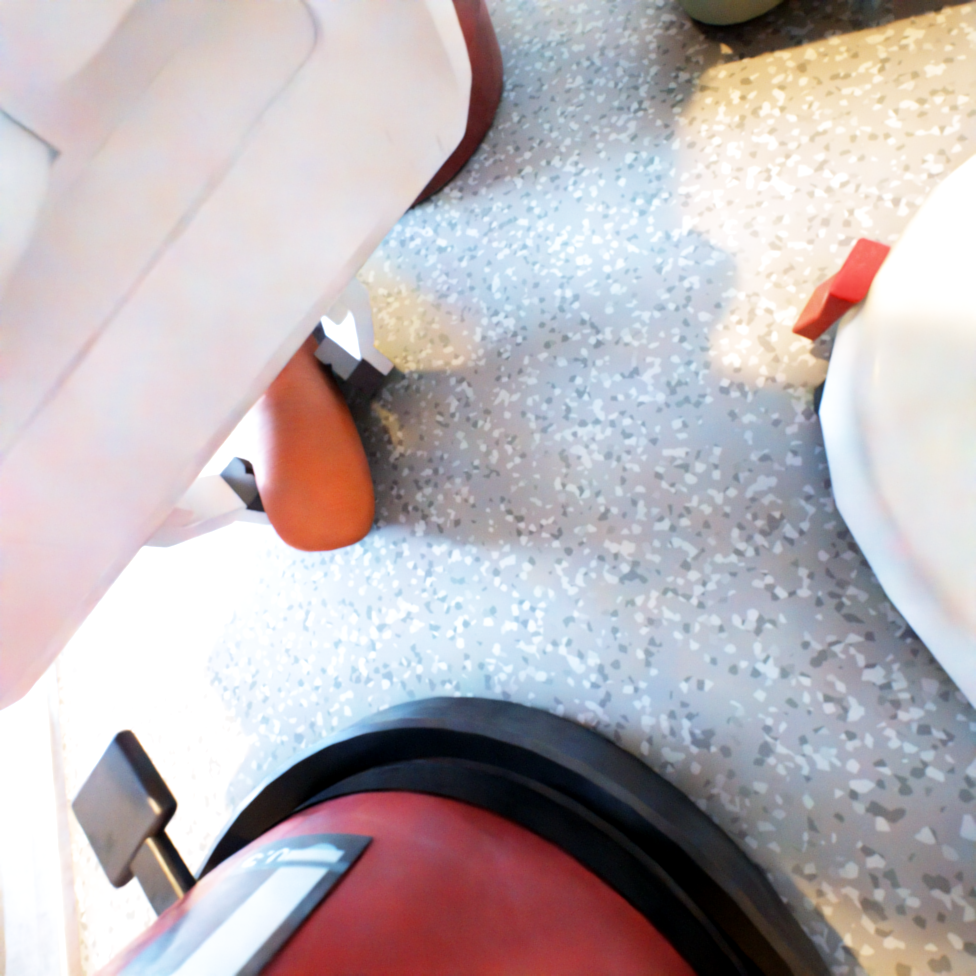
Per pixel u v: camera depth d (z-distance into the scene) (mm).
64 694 197
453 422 159
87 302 82
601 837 102
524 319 158
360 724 127
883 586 102
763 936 89
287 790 132
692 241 143
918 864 100
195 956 68
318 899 75
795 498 121
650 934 84
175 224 86
